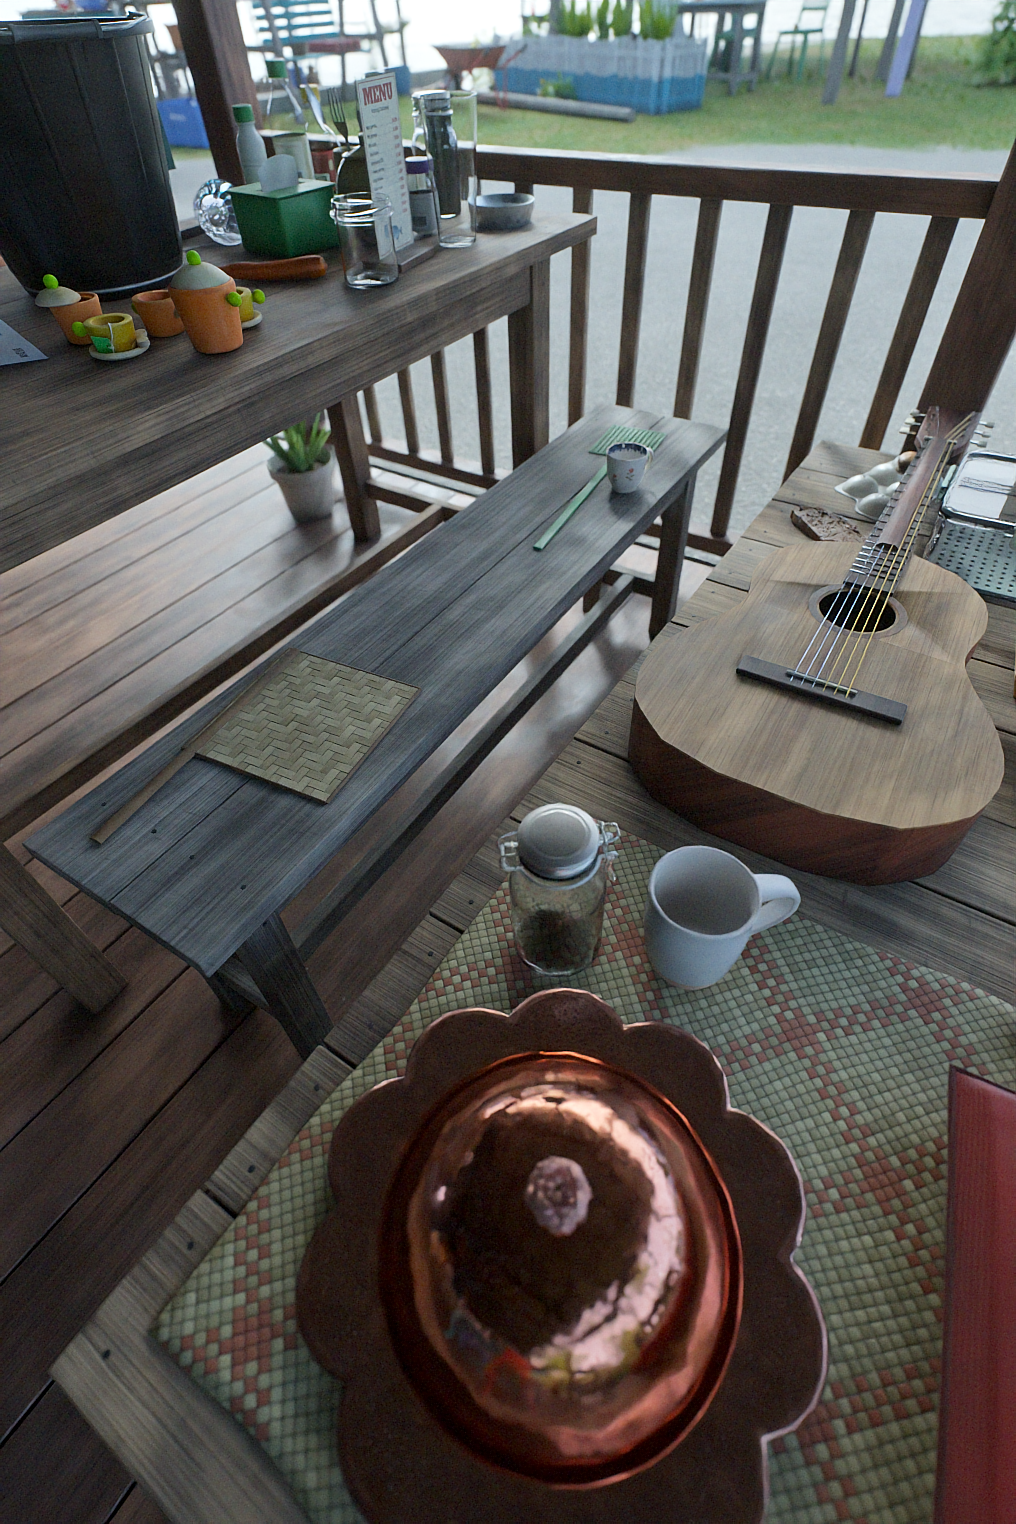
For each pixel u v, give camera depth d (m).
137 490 0.844
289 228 1.136
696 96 7.481
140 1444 0.461
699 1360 0.446
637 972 0.659
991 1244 0.467
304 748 0.837
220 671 1.412
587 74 7.782
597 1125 0.484
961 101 7.116
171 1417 0.468
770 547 1.136
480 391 1.808
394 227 1.099
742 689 0.779
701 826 0.764
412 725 0.863
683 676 0.796
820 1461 0.443
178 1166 0.952
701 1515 0.416
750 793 0.696
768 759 0.709
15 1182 0.947
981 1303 0.452
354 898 1.096
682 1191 0.472
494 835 0.773
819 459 1.331
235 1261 0.520
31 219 0.948
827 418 2.434
